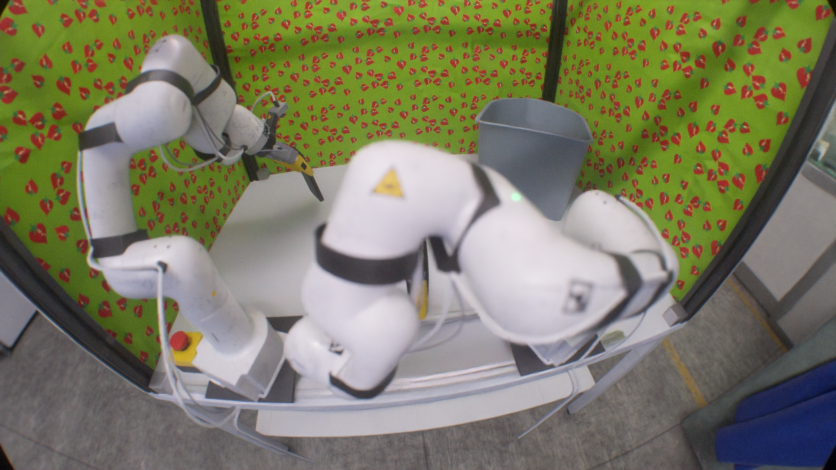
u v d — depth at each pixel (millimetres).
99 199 238
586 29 690
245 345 384
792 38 177
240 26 695
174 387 212
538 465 807
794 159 215
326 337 297
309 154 1034
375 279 217
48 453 534
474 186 217
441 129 1044
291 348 288
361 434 759
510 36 839
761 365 857
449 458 863
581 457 801
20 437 514
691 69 397
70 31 221
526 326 168
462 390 436
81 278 291
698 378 927
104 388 897
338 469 827
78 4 218
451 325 538
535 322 164
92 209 231
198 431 862
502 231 190
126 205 283
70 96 255
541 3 763
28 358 865
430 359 484
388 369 257
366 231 200
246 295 595
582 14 683
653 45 475
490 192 206
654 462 709
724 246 368
